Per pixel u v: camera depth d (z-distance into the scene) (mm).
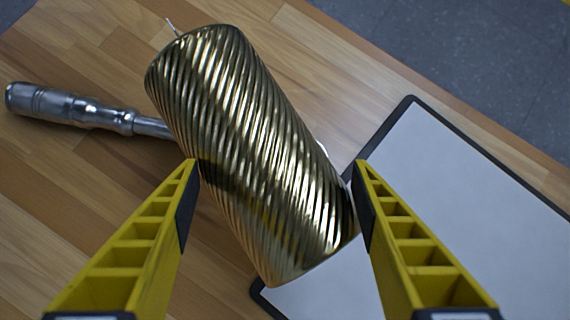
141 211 157
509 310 313
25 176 306
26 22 340
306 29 366
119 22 349
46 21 342
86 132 320
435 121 350
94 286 129
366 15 1394
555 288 321
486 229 328
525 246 328
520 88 1379
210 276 301
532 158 354
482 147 352
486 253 323
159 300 138
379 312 302
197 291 297
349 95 352
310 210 185
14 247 292
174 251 158
